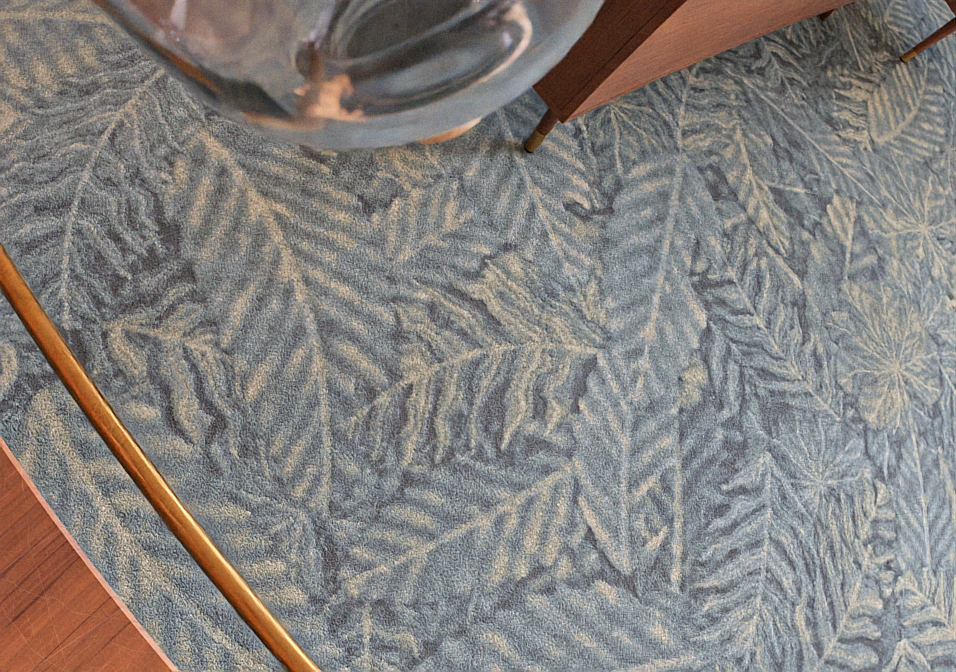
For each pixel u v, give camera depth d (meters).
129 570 1.083
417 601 1.325
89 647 0.320
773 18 1.584
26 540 0.309
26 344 1.017
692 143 1.775
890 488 1.961
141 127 1.130
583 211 1.591
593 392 1.552
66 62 1.053
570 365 1.533
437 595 1.345
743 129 1.871
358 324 1.321
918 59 2.379
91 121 1.081
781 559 1.746
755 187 1.861
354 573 1.275
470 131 1.474
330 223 1.308
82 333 1.068
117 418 0.381
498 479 1.429
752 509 1.721
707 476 1.670
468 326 1.430
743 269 1.800
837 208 2.010
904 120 2.257
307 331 1.272
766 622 1.704
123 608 0.332
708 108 1.820
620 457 1.566
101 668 0.322
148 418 1.119
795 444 1.810
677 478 1.630
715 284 1.749
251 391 1.213
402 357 1.358
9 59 0.993
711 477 1.675
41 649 0.308
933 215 2.245
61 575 0.317
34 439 1.018
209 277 1.187
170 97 1.159
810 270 1.918
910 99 2.300
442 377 1.394
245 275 1.221
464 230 1.446
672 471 1.626
